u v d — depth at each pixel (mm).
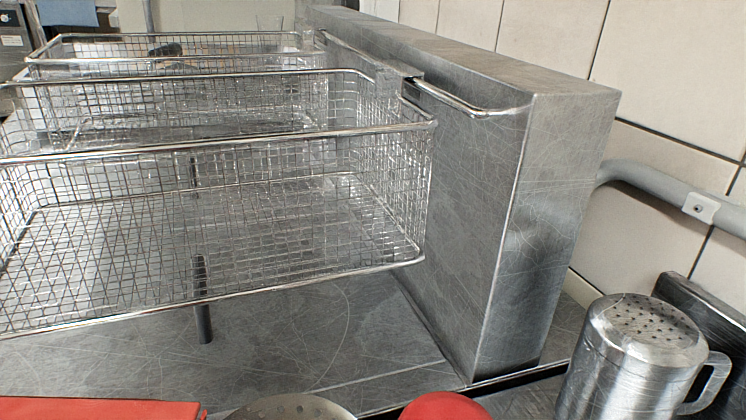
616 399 295
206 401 345
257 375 369
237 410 322
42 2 3072
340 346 403
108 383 354
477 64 341
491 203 321
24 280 456
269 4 1245
